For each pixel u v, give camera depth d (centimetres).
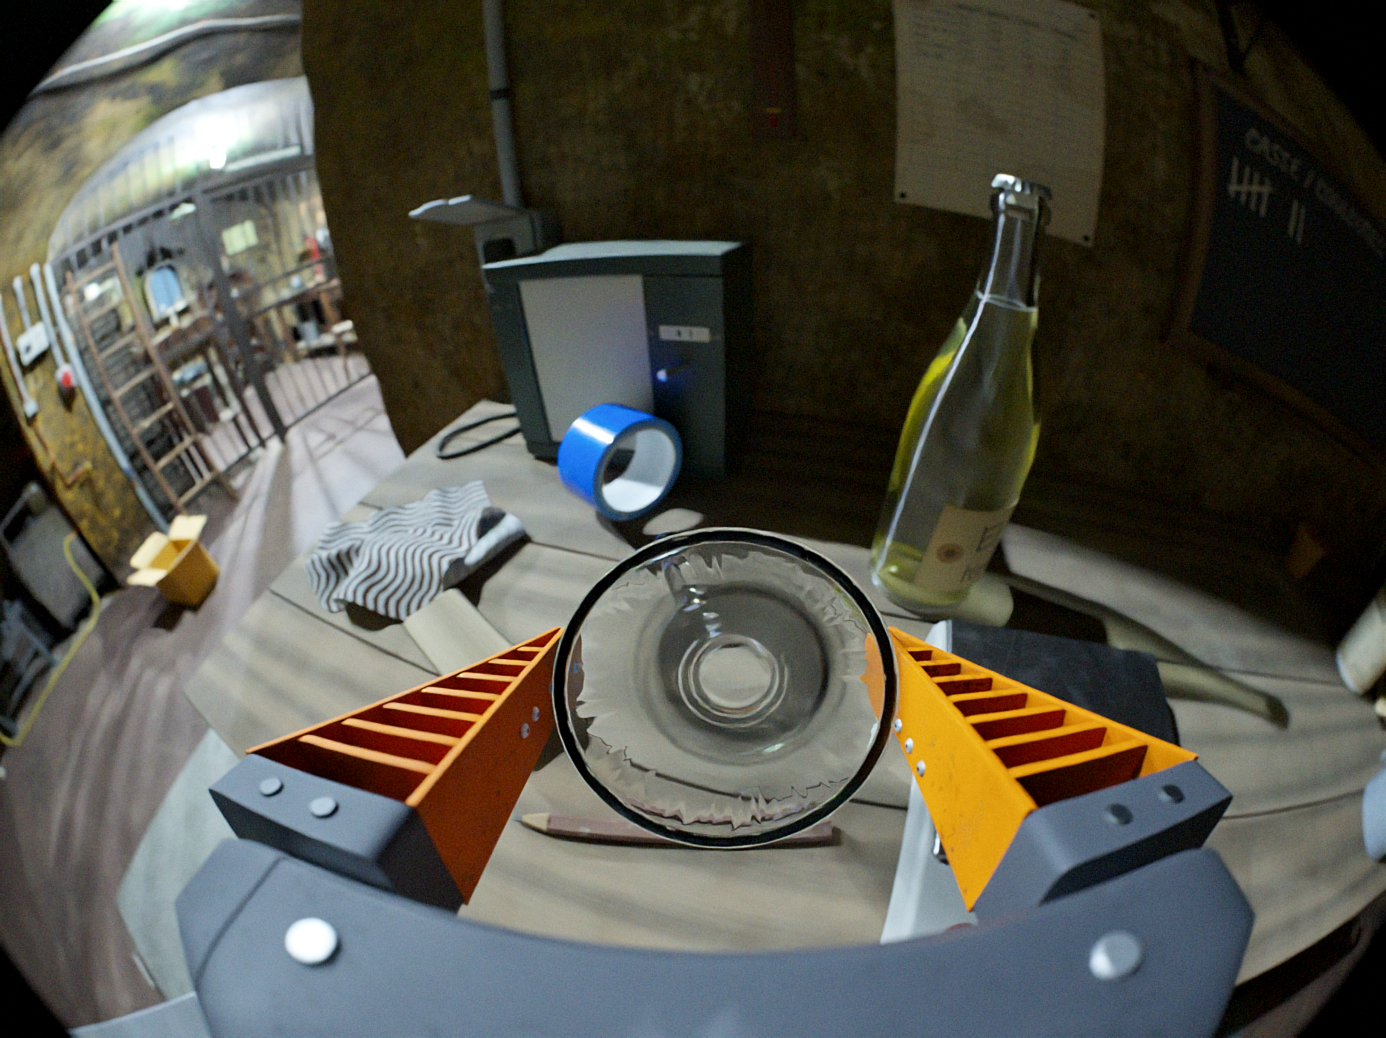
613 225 47.4
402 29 28.9
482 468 51.3
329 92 36.2
